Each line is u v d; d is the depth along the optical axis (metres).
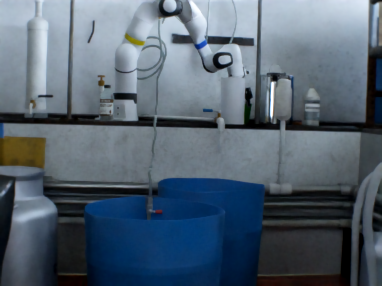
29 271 2.099
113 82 3.835
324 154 3.124
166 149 3.040
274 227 3.119
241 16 3.894
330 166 3.131
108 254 2.102
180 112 3.889
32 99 2.807
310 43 3.950
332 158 3.130
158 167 3.041
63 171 2.994
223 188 2.963
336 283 2.983
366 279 1.685
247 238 2.581
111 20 3.812
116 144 3.013
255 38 3.911
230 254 2.550
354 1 3.965
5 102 3.773
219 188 2.968
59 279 2.929
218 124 2.921
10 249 2.067
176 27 3.856
